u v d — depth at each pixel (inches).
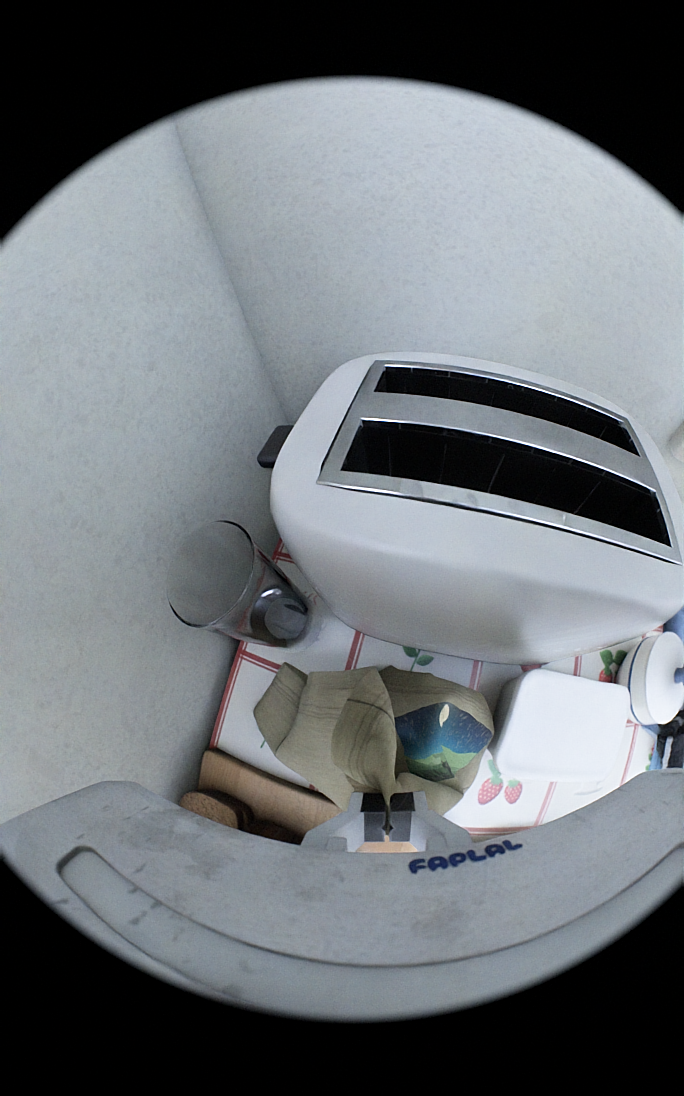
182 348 5.29
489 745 6.57
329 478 3.84
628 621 2.65
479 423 3.98
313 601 10.77
